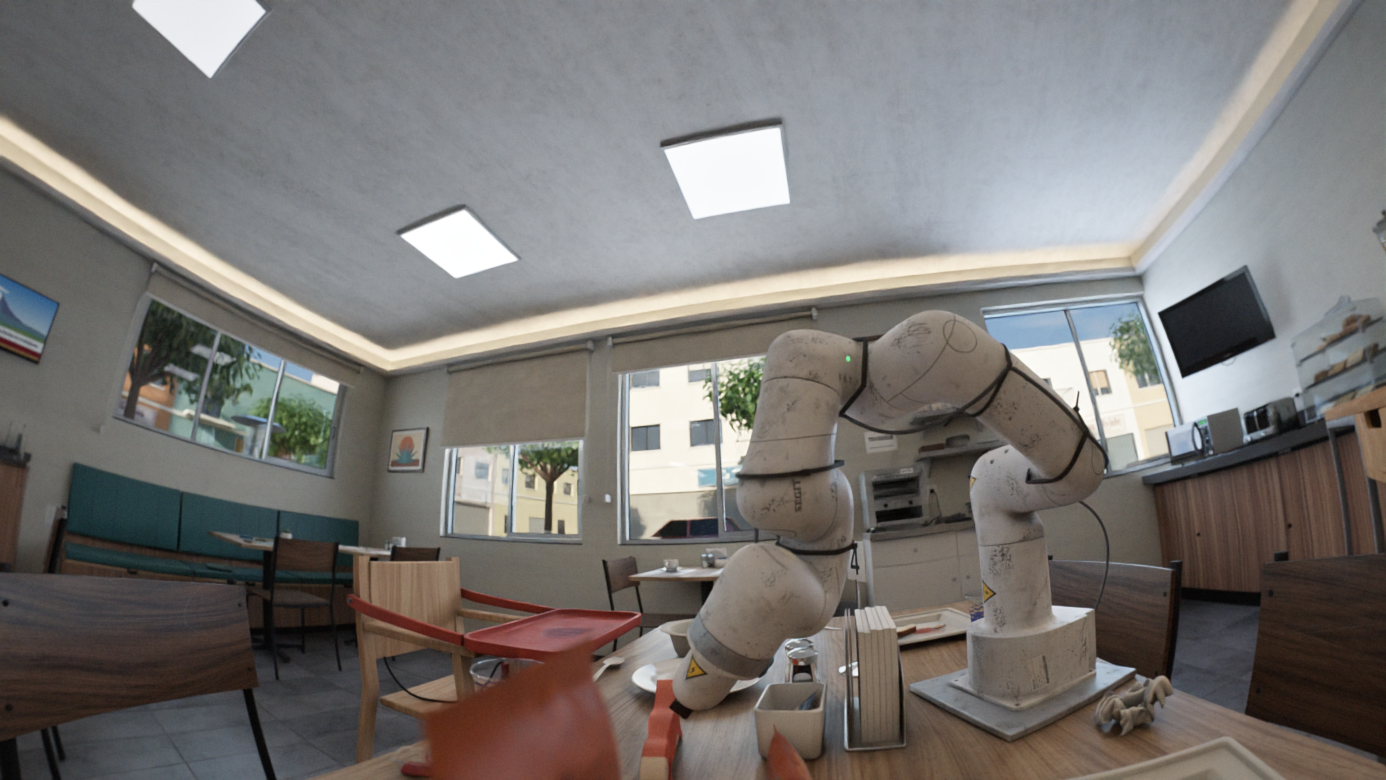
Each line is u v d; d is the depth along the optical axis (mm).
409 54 1323
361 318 3319
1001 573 400
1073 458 324
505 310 3461
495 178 2104
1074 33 1237
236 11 782
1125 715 213
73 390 1025
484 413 3662
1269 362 1463
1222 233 1726
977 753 268
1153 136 1643
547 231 2581
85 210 994
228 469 2278
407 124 1657
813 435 380
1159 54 1165
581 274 3068
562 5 1282
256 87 1159
